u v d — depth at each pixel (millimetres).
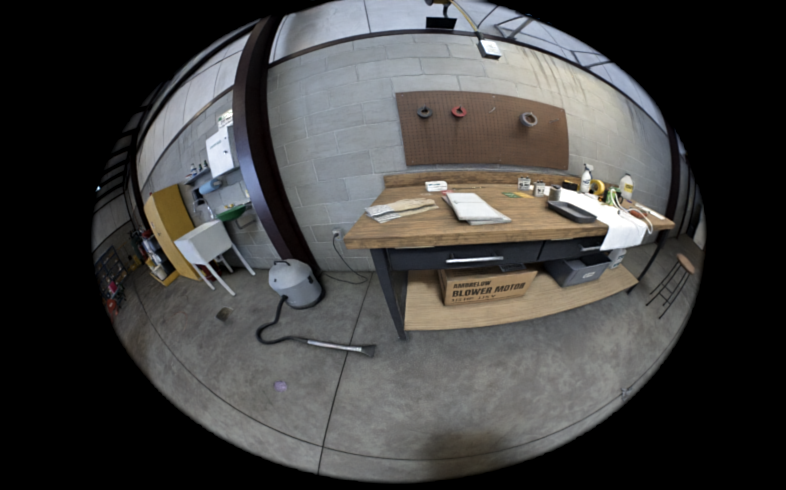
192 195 1162
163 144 809
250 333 937
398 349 881
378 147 1018
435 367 736
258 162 966
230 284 1529
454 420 380
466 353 792
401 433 327
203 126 774
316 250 1560
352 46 493
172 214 1141
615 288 683
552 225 420
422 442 252
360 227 532
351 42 459
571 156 855
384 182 1120
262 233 1499
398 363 786
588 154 798
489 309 885
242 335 901
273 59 528
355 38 425
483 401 463
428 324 856
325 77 684
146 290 1075
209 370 465
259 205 1044
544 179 979
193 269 1460
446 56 545
